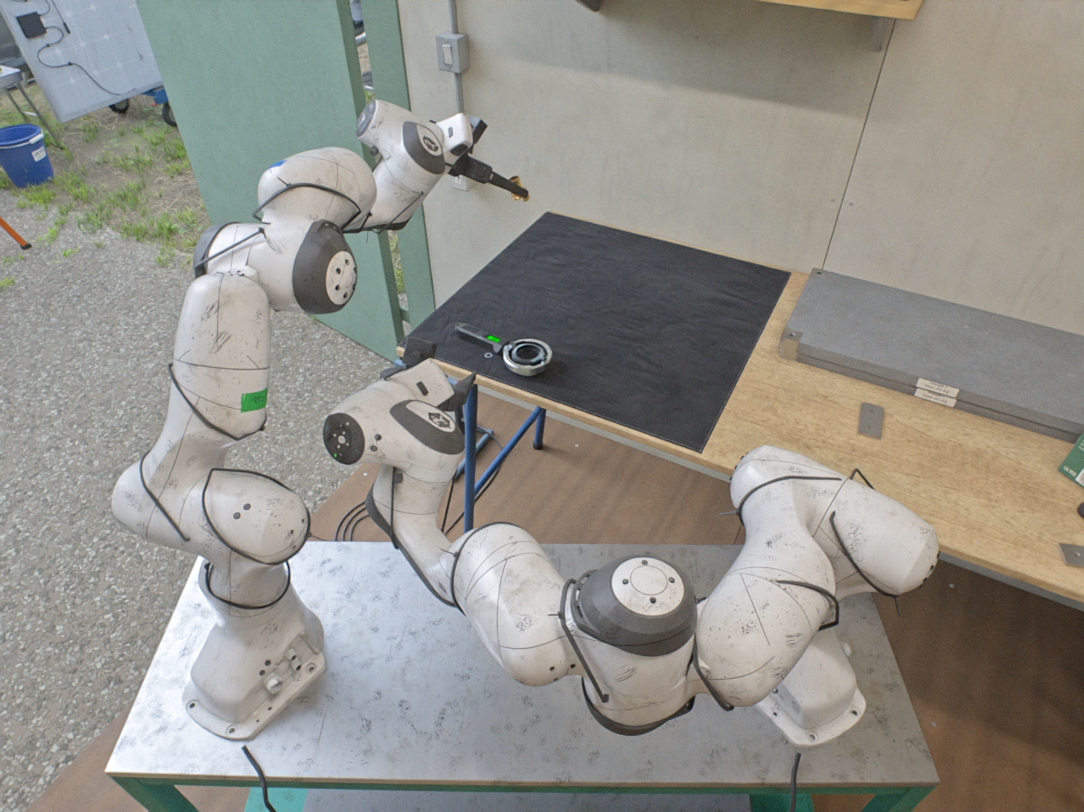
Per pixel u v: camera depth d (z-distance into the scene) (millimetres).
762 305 1580
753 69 1476
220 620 981
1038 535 1106
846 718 1012
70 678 1766
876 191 1504
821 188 1557
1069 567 1060
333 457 908
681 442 1263
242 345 822
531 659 682
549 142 1816
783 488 843
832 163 1513
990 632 1848
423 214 2178
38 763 1611
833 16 1348
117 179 3947
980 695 1721
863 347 1386
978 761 1605
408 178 1179
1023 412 1262
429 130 1218
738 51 1468
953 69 1306
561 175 1859
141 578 1989
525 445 2372
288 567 1001
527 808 1316
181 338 815
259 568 858
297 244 866
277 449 2366
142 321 2919
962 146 1375
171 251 3343
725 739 1001
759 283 1647
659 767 973
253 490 848
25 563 2025
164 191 3826
